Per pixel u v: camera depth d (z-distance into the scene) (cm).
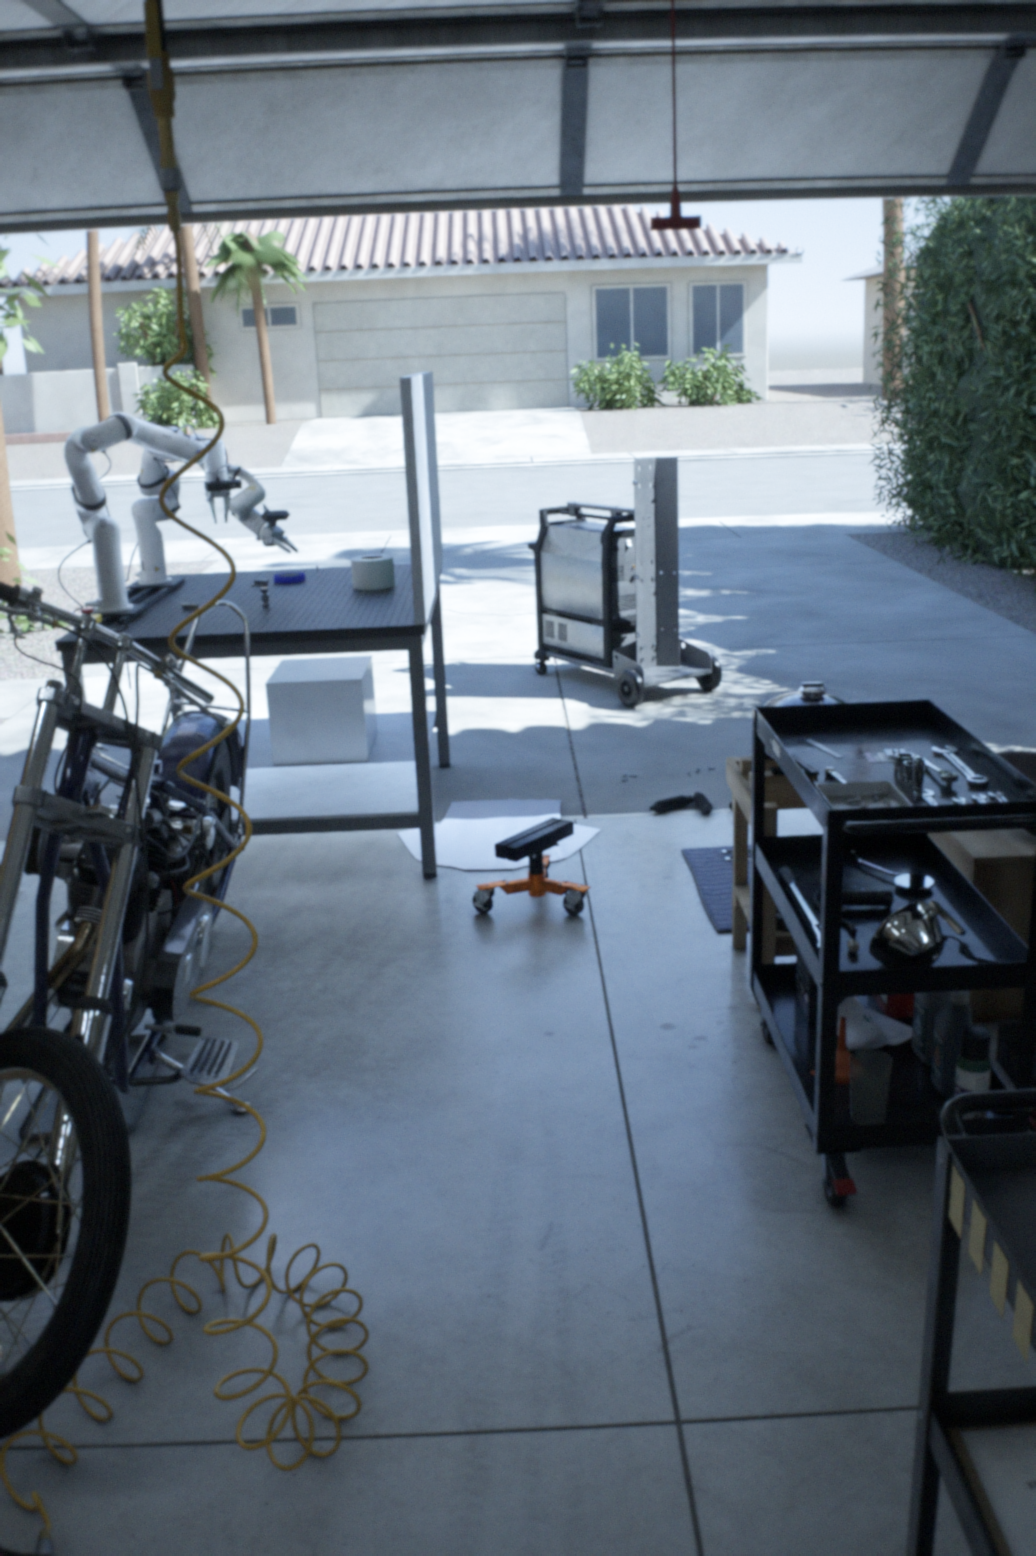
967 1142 136.2
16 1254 224.1
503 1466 210.4
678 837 480.9
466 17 326.8
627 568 676.3
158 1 155.3
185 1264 261.7
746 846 380.7
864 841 327.9
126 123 386.4
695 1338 236.7
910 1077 291.7
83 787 256.3
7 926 234.3
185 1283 256.1
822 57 374.8
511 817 506.8
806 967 316.2
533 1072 328.0
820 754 296.1
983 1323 236.6
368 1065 334.2
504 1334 239.7
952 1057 279.3
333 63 368.8
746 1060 329.3
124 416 437.7
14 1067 234.5
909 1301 243.3
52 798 243.1
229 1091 316.9
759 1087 317.0
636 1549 194.2
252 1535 198.9
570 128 396.0
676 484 653.3
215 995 374.5
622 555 672.7
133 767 257.9
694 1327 239.4
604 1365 231.2
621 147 405.0
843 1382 224.7
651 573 667.4
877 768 284.9
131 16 309.3
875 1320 238.9
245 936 412.4
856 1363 228.8
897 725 315.9
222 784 408.8
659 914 416.5
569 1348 235.6
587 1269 256.2
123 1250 207.8
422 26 328.6
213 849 384.2
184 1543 197.7
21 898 448.9
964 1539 192.8
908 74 382.1
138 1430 220.0
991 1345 231.2
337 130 393.5
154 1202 281.8
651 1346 235.2
